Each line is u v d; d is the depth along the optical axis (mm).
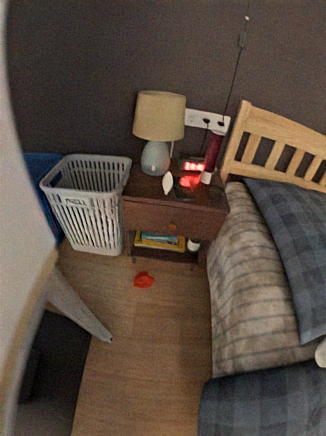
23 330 150
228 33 465
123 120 808
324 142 682
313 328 322
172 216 690
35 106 732
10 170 120
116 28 479
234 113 731
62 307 314
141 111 545
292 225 537
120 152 937
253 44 478
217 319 633
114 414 473
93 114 786
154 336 766
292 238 507
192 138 850
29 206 155
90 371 603
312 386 222
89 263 1005
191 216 681
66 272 941
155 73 637
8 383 99
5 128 100
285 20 340
